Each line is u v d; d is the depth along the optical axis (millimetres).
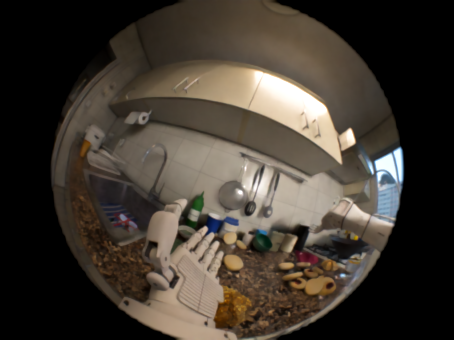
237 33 342
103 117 557
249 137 604
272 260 306
